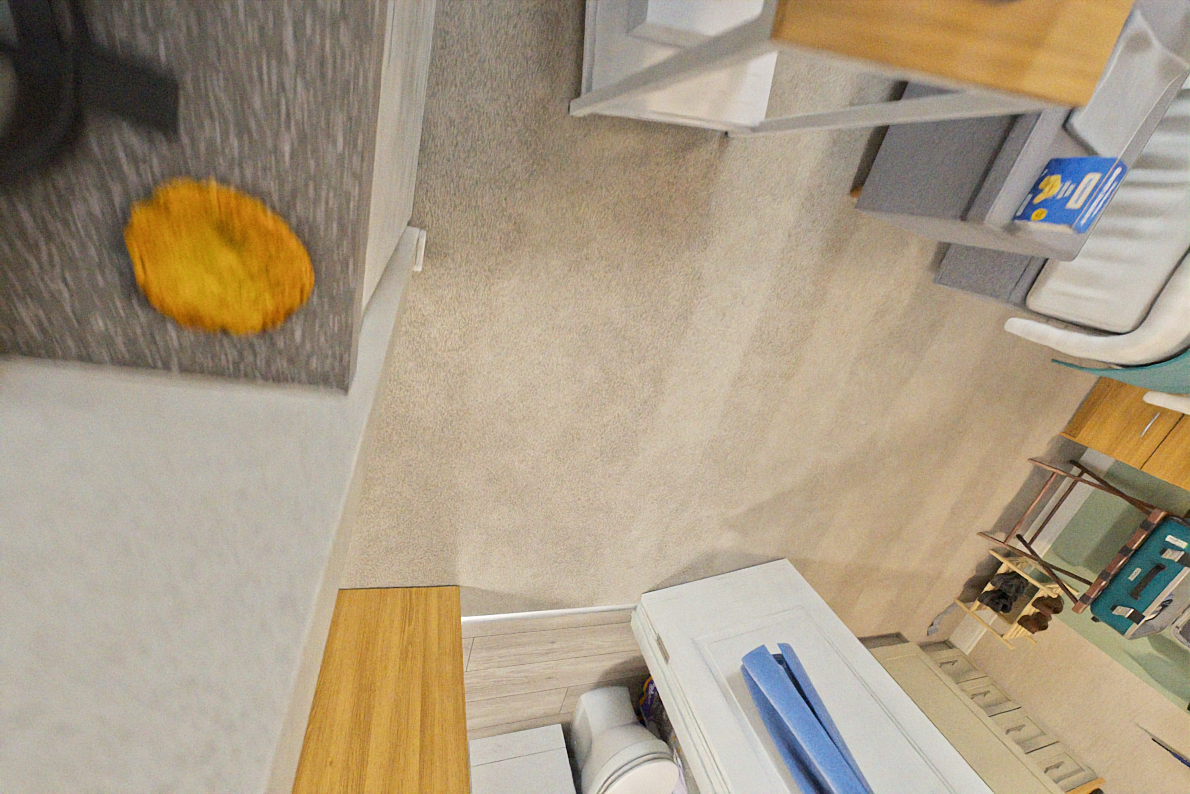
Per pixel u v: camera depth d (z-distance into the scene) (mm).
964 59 470
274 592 160
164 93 175
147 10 198
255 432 236
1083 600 2191
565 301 1256
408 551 1434
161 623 141
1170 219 1089
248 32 211
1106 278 1178
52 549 153
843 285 1542
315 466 225
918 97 1191
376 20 223
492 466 1402
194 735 118
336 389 289
